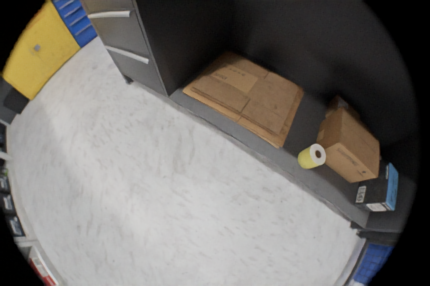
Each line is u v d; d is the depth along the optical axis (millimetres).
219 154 810
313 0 349
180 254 615
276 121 672
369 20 220
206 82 760
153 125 879
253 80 768
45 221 604
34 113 995
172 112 910
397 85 299
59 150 821
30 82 915
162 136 851
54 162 784
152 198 724
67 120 920
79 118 920
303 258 570
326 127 622
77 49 1314
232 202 716
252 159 797
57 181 732
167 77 660
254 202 713
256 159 797
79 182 740
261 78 776
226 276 564
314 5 369
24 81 819
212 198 726
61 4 643
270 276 547
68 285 421
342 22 340
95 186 736
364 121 638
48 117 950
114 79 1053
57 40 953
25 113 1018
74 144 839
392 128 461
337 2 274
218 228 669
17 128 937
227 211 700
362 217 494
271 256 596
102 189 732
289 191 726
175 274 569
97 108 946
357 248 523
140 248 618
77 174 759
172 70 656
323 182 594
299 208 687
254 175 765
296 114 735
